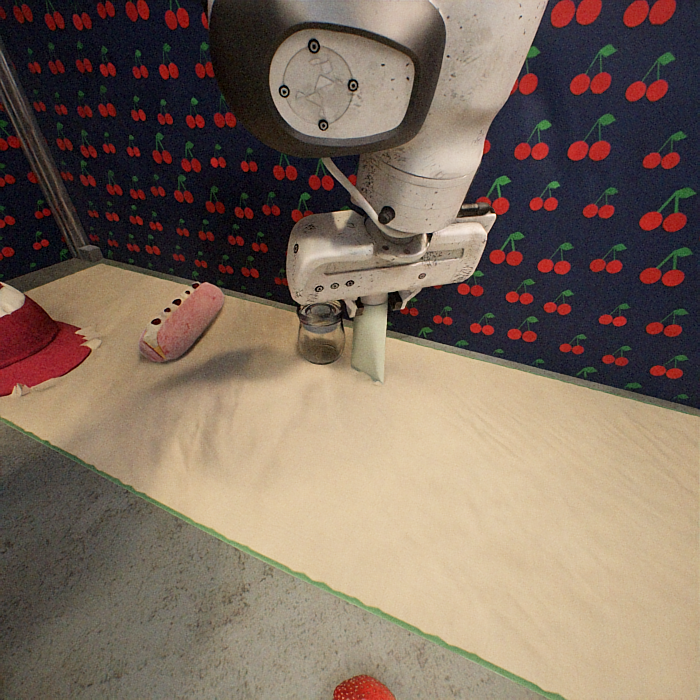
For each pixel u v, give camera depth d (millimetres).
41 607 269
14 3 537
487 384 493
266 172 527
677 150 347
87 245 777
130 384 466
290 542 313
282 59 156
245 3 146
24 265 706
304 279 307
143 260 743
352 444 401
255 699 233
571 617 275
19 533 311
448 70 185
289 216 552
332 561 301
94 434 399
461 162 233
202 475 363
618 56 328
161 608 271
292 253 312
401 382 490
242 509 335
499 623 271
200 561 298
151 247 712
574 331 479
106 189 673
